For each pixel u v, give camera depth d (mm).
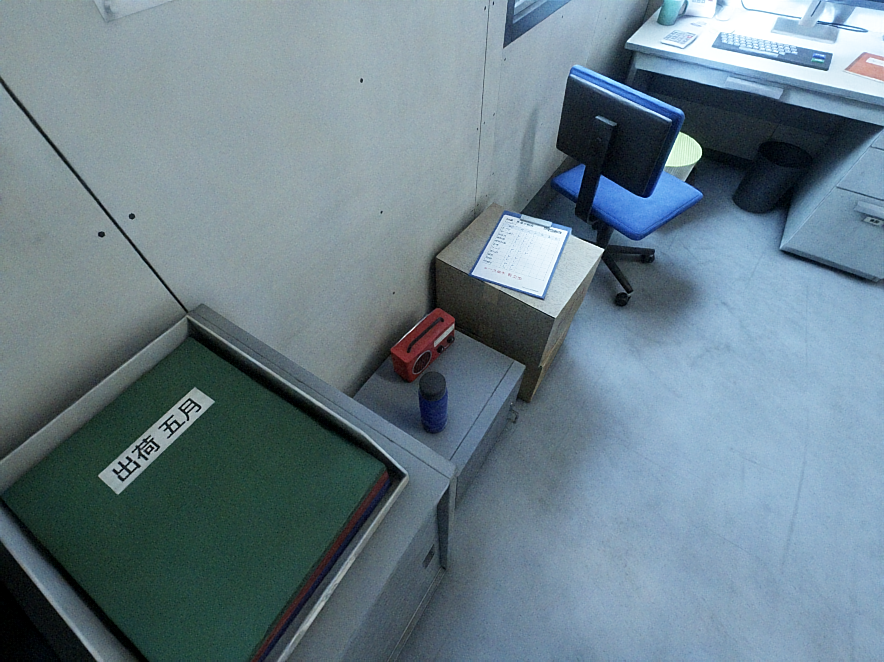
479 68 1013
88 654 365
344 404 509
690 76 1678
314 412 474
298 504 396
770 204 2106
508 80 1173
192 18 456
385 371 1186
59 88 390
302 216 731
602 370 1600
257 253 682
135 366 476
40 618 381
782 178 1971
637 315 1759
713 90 2171
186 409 456
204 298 633
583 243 1266
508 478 1358
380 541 418
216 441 434
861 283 1861
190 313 596
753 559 1213
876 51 1631
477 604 1153
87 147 428
